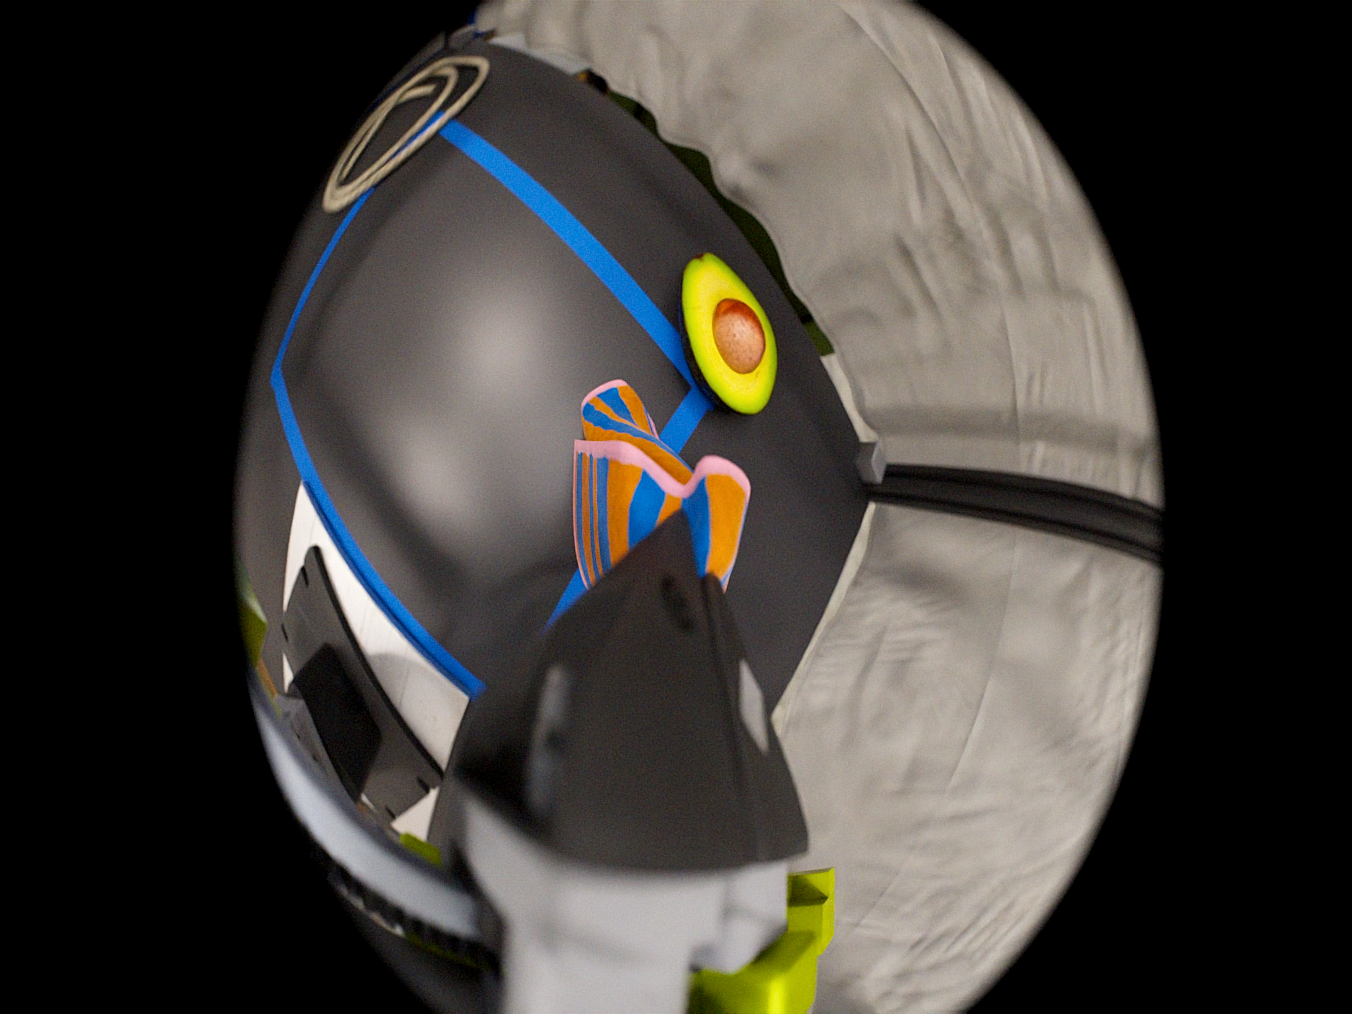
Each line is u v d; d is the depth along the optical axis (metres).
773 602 0.269
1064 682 0.078
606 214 0.161
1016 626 0.146
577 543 0.146
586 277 0.164
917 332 0.190
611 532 0.088
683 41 0.080
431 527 0.136
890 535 0.307
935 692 0.183
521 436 0.161
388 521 0.118
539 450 0.167
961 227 0.091
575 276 0.161
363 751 0.070
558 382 0.167
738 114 0.136
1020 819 0.059
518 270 0.142
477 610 0.156
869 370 0.260
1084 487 0.080
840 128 0.103
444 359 0.127
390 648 0.114
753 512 0.247
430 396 0.126
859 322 0.230
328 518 0.084
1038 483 0.131
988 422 0.175
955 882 0.080
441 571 0.142
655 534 0.059
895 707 0.204
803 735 0.271
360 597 0.100
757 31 0.057
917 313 0.178
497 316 0.141
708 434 0.220
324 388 0.068
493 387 0.148
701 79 0.105
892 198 0.119
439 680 0.134
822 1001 0.074
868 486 0.314
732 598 0.246
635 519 0.076
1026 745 0.088
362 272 0.068
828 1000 0.072
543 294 0.153
